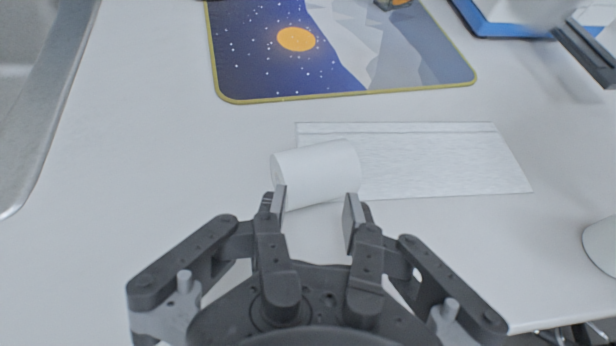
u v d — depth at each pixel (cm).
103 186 24.1
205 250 13.0
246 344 7.2
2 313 18.8
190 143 27.3
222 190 25.2
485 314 11.3
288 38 36.9
